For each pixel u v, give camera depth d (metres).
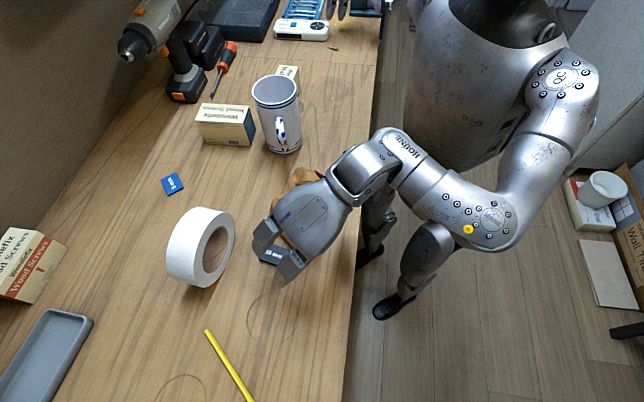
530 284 1.348
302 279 0.522
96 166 0.659
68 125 0.628
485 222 0.343
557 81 0.360
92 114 0.681
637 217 1.334
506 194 0.358
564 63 0.366
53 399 0.440
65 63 0.608
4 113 0.515
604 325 1.255
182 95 0.725
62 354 0.468
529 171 0.349
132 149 0.681
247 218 0.585
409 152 0.368
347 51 0.847
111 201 0.612
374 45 0.858
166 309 0.501
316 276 0.524
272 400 0.433
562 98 0.352
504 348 1.221
